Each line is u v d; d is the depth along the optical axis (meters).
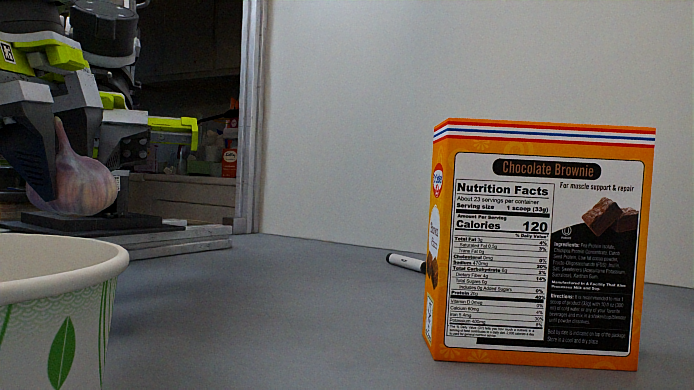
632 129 0.348
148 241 0.710
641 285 0.352
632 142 0.348
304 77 1.041
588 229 0.351
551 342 0.355
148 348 0.353
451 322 0.355
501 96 0.827
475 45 0.849
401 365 0.345
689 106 0.691
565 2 0.773
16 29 0.298
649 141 0.348
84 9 0.458
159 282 0.565
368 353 0.366
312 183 1.033
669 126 0.704
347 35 0.984
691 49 0.689
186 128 0.470
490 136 0.349
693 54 0.688
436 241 0.370
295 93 1.054
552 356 0.355
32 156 0.297
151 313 0.441
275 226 1.087
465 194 0.351
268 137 1.095
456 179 0.350
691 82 0.690
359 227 0.975
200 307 0.468
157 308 0.458
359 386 0.306
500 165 0.350
